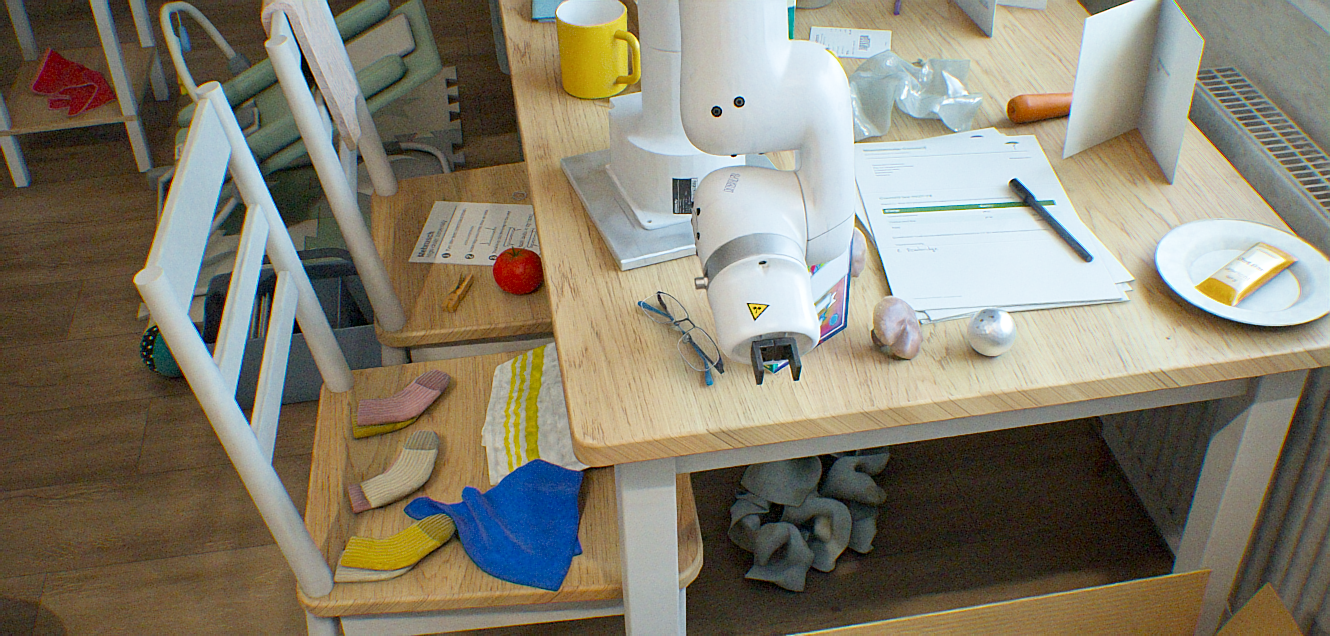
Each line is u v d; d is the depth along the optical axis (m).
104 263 2.655
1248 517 1.401
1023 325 1.240
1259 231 1.320
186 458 2.211
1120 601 1.337
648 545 1.273
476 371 1.660
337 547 1.437
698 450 1.152
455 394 1.628
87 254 2.681
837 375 1.192
